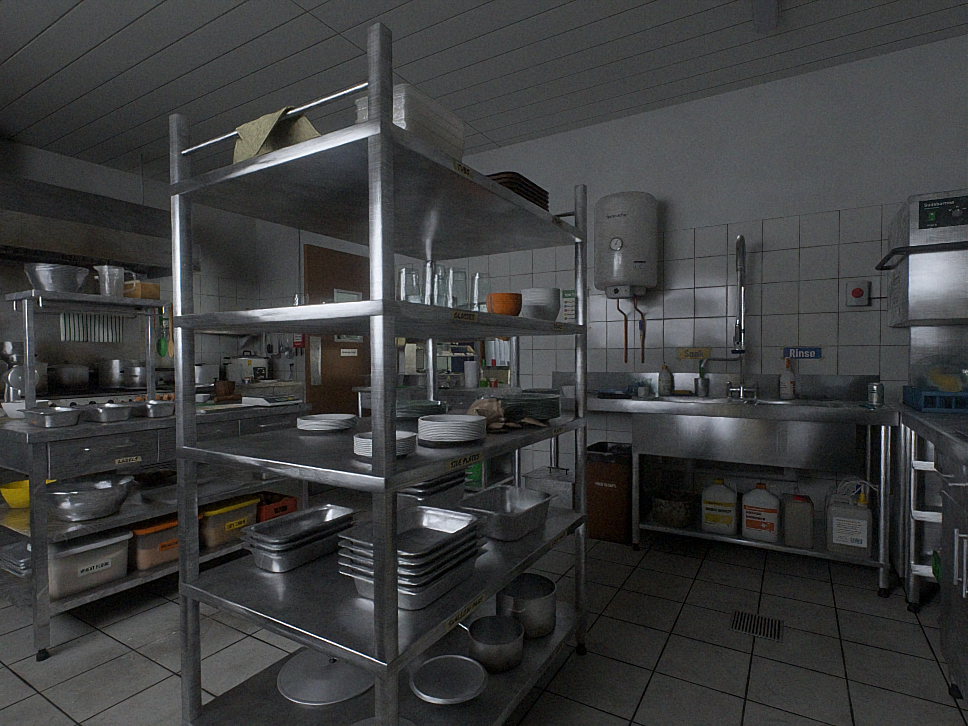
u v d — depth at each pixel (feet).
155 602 8.013
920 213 7.619
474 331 5.472
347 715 4.666
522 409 5.776
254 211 4.989
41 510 6.458
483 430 4.592
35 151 13.604
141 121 12.130
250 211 4.988
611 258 10.886
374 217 3.310
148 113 11.735
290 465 3.787
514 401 6.392
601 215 11.068
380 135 3.271
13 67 9.844
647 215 10.778
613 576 8.851
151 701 5.709
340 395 14.802
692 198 11.350
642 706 5.580
